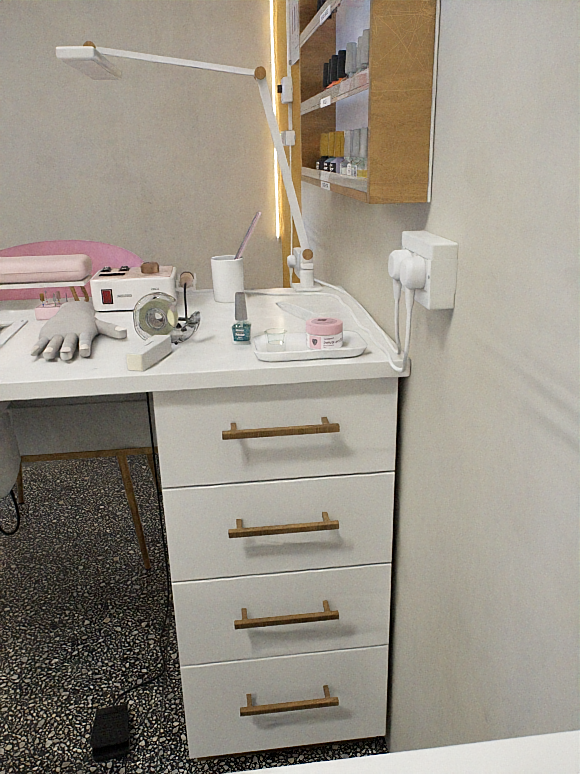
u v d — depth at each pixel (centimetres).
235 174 245.8
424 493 86.6
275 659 105.7
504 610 62.8
